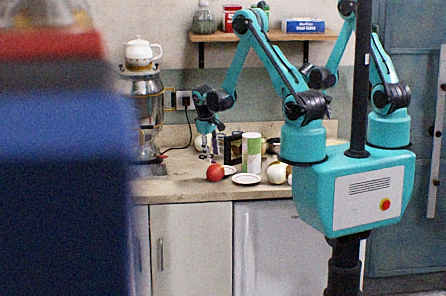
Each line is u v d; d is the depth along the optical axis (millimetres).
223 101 2734
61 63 351
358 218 2539
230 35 3191
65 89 301
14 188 229
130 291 247
